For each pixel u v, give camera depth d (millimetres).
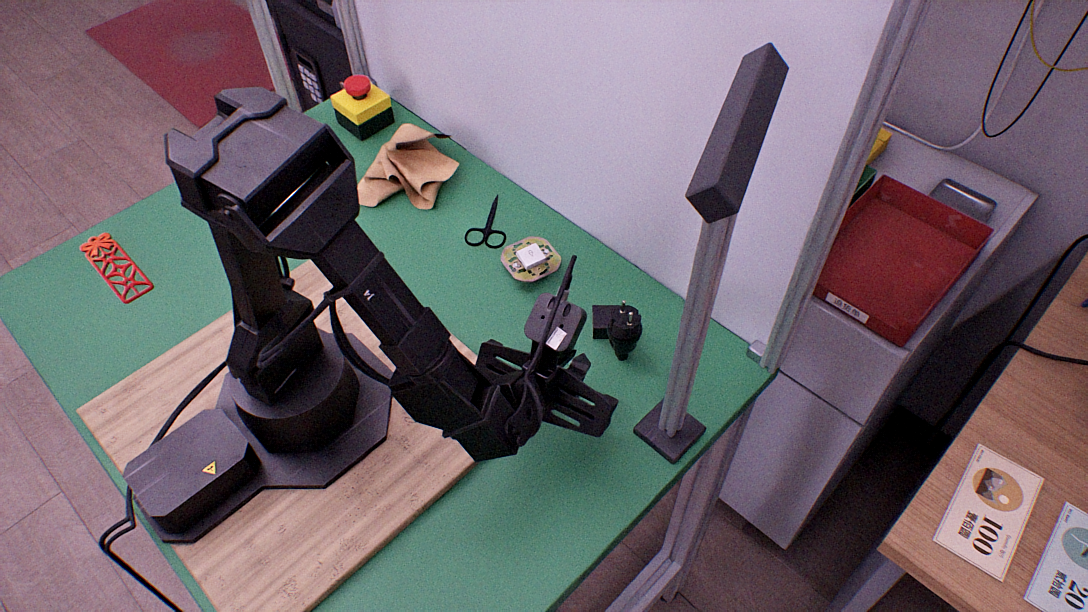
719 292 956
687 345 745
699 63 771
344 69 1975
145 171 2445
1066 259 1276
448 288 1039
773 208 809
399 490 840
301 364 837
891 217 1201
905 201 1193
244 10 3020
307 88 2177
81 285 1058
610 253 1072
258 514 827
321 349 862
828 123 700
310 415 820
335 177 574
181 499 782
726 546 1639
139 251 1096
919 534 886
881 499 1698
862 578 1163
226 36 2906
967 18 1171
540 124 1032
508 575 794
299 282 1033
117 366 971
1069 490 916
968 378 1565
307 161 562
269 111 561
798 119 722
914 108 1315
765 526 1578
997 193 1234
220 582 782
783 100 722
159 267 1075
